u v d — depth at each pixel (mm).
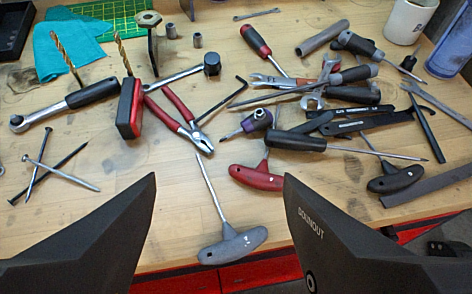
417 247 1199
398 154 451
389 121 504
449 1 1105
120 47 469
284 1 737
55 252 70
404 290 55
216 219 415
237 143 489
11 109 532
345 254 76
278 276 856
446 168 462
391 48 633
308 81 561
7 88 562
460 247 1061
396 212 420
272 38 650
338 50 622
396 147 485
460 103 541
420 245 1203
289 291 1108
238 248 371
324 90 541
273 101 543
